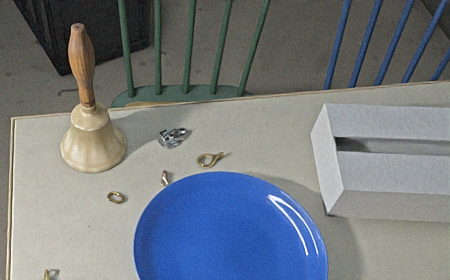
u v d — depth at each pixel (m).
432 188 0.451
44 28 1.661
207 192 0.496
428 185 0.453
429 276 0.457
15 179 0.518
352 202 0.468
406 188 0.451
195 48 1.786
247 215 0.486
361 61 0.923
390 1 1.945
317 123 0.531
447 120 0.498
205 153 0.538
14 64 1.737
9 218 0.492
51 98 1.644
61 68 1.660
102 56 1.721
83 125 0.487
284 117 0.568
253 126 0.561
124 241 0.477
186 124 0.562
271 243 0.469
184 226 0.479
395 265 0.463
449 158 0.471
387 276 0.457
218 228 0.478
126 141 0.545
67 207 0.499
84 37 0.409
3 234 1.353
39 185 0.514
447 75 1.709
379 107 0.508
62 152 0.532
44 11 1.558
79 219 0.491
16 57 1.757
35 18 1.675
